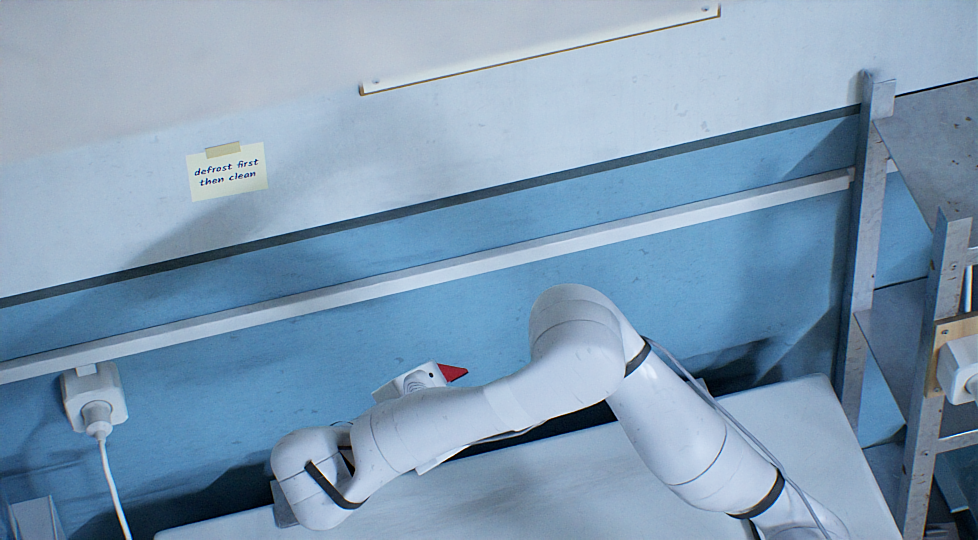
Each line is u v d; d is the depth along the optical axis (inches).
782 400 113.20
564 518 109.20
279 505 110.63
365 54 16.20
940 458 123.40
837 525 92.65
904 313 115.39
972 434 110.22
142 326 105.11
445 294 108.79
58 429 109.03
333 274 105.74
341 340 109.38
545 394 83.18
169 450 112.31
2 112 15.76
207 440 112.48
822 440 111.32
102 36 15.48
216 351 107.70
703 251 111.23
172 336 105.20
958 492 121.78
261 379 110.05
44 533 104.83
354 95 97.61
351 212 102.95
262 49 15.92
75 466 111.41
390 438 85.58
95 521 115.04
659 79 101.55
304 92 16.35
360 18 15.94
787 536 92.30
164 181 98.57
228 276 104.06
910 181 102.28
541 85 99.98
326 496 86.87
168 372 107.96
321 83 16.31
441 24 16.17
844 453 110.69
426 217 104.44
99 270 101.65
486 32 16.34
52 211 98.23
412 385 92.18
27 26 15.25
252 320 105.76
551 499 110.03
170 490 114.70
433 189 103.18
